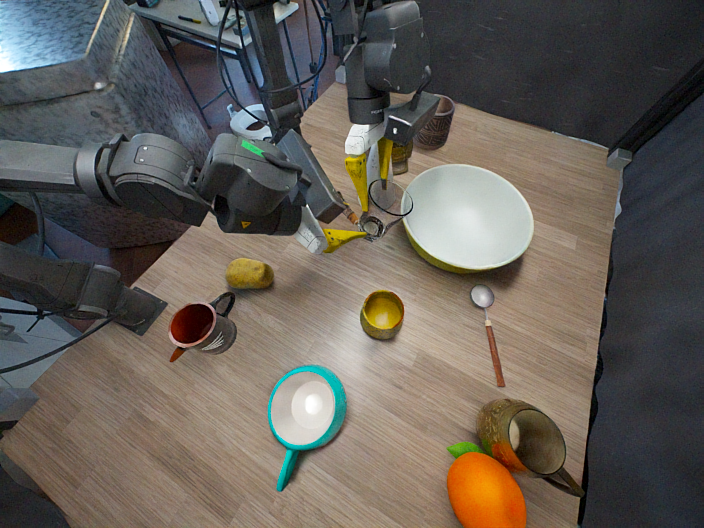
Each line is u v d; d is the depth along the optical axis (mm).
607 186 723
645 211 593
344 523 414
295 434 422
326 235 357
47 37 943
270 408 391
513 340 538
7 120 924
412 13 258
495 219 620
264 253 634
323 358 524
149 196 237
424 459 450
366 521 415
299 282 599
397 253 632
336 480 438
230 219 280
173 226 1559
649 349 439
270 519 417
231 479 439
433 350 530
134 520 418
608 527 378
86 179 221
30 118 935
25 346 947
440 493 430
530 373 510
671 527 318
